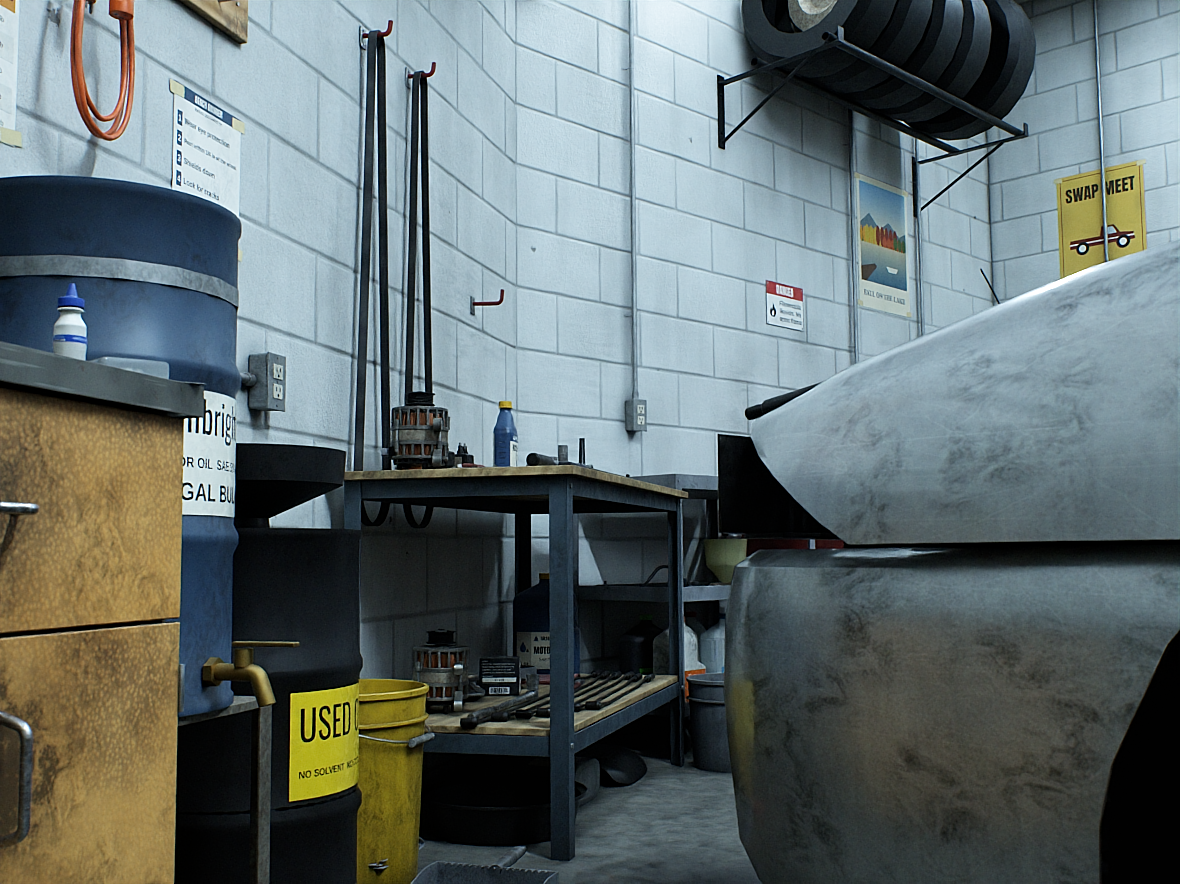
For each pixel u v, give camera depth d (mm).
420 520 3171
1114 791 970
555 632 2512
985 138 6135
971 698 1053
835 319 5240
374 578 2902
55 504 1126
